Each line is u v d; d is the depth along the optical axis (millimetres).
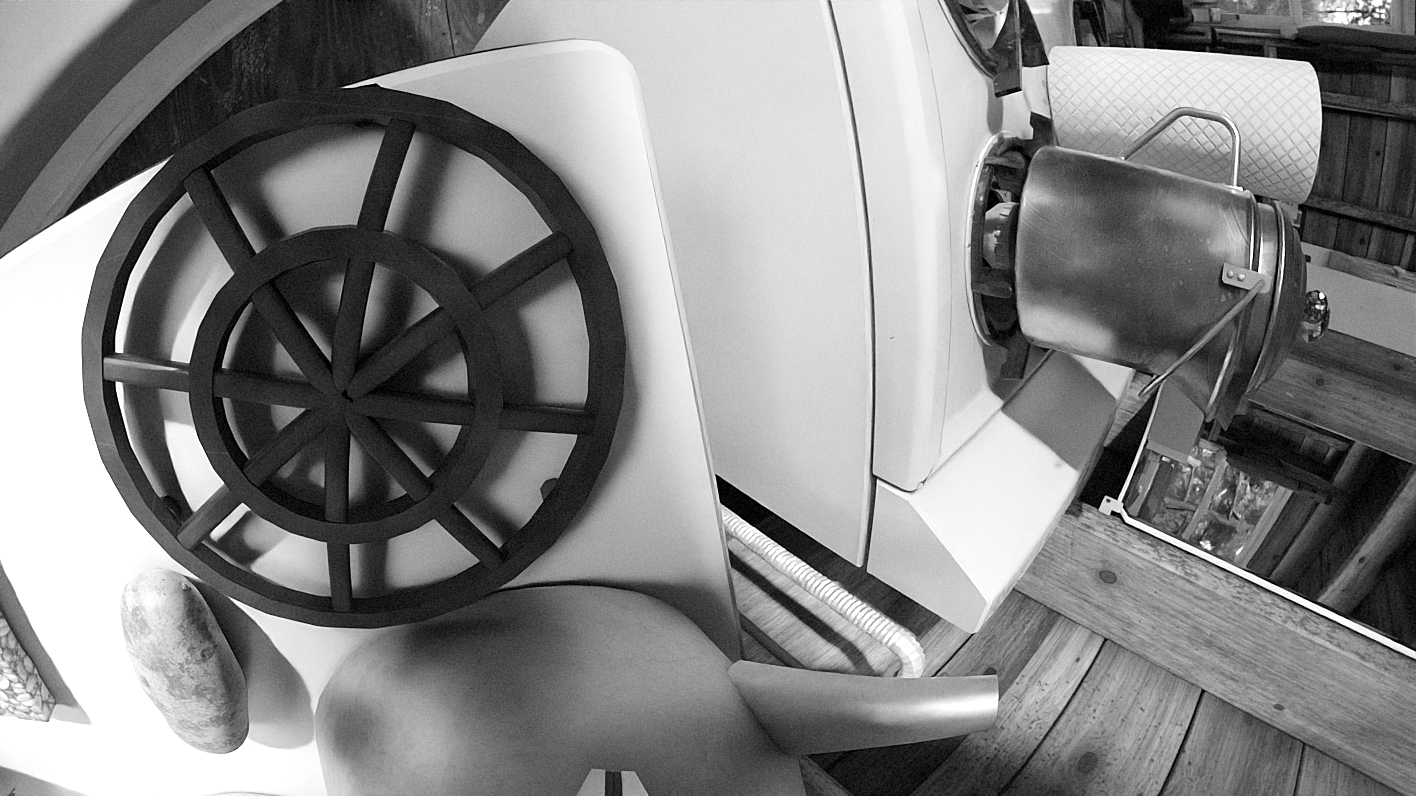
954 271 293
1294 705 140
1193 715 233
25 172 241
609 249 167
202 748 89
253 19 433
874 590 499
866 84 223
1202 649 253
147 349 90
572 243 144
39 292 61
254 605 113
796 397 394
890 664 411
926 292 258
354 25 655
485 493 169
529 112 137
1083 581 399
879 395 317
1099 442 400
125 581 91
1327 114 519
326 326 125
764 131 302
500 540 178
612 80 147
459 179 134
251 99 598
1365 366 394
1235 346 153
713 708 149
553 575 196
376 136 115
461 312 132
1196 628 263
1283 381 489
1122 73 261
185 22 347
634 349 185
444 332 132
